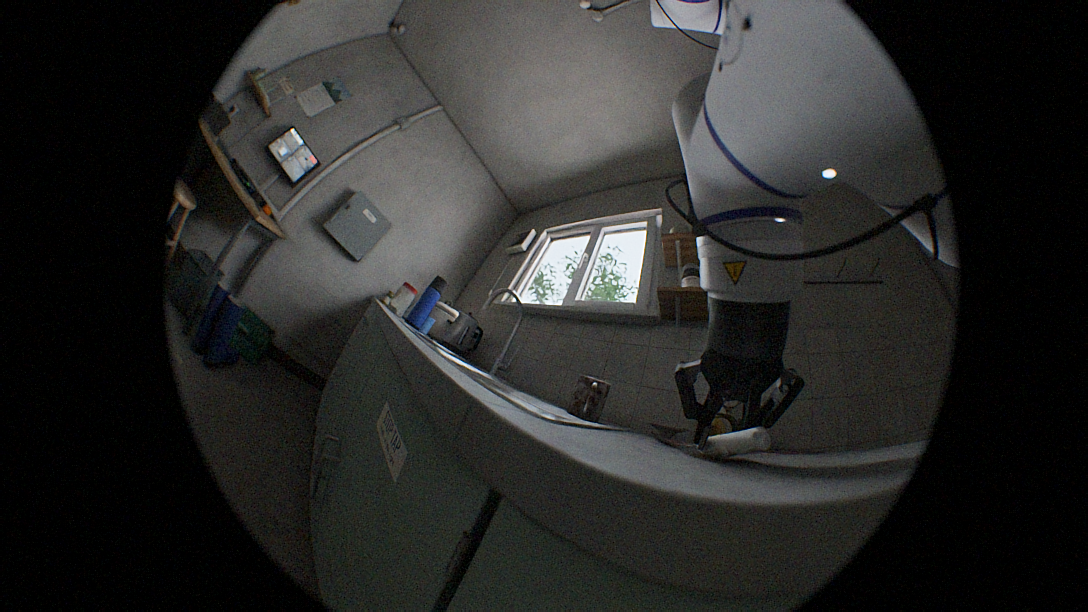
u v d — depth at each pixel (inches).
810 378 11.17
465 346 36.75
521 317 34.64
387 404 7.06
